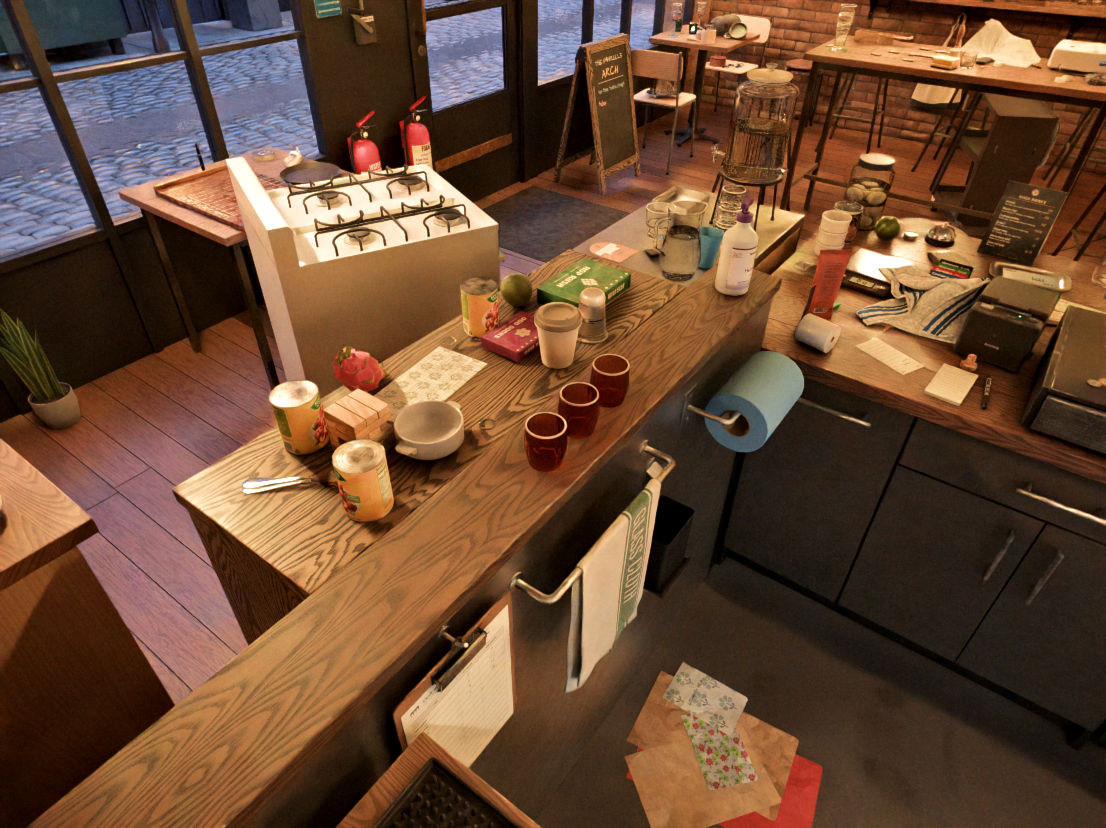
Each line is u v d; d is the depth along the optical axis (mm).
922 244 2161
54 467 2601
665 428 1345
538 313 1328
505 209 4528
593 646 1240
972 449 1547
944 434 1568
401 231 2128
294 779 768
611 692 1794
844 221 2001
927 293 1811
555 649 1312
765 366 1442
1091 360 1467
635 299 1596
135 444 2705
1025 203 2012
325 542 1024
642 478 1347
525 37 4365
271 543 1022
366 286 2027
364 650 829
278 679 800
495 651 1026
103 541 2324
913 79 3439
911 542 1761
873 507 1776
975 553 1671
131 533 2352
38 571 1154
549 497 1029
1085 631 1605
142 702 1436
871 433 1675
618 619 1319
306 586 962
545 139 4954
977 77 3254
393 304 2103
